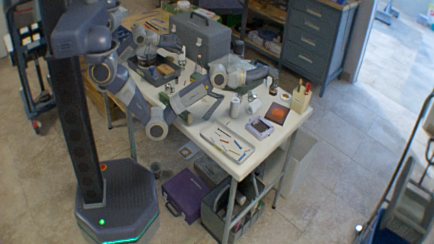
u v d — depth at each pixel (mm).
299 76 3222
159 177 1954
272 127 1254
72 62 1020
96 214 1410
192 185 1833
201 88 1023
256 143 1193
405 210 1251
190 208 1699
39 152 2028
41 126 2256
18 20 3532
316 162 2192
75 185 1842
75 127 1166
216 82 1009
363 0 2760
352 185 2022
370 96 3050
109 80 912
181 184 1832
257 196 1507
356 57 3065
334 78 3277
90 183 1355
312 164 2173
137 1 4919
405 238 1167
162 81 1452
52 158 2000
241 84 1031
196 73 1525
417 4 6607
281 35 3585
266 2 3219
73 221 1631
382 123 2665
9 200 1655
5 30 3059
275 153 1841
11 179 1790
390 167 2185
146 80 1488
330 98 2927
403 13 6875
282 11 2991
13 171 1848
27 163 1927
